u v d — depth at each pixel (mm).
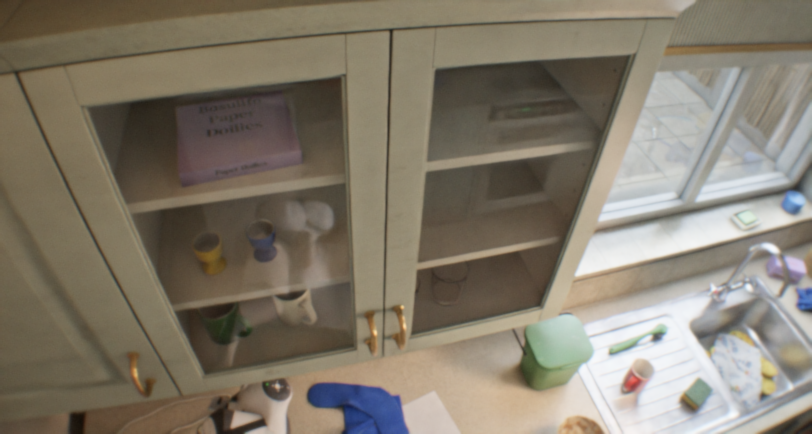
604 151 799
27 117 503
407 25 565
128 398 895
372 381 1535
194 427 1381
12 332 704
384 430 1408
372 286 862
